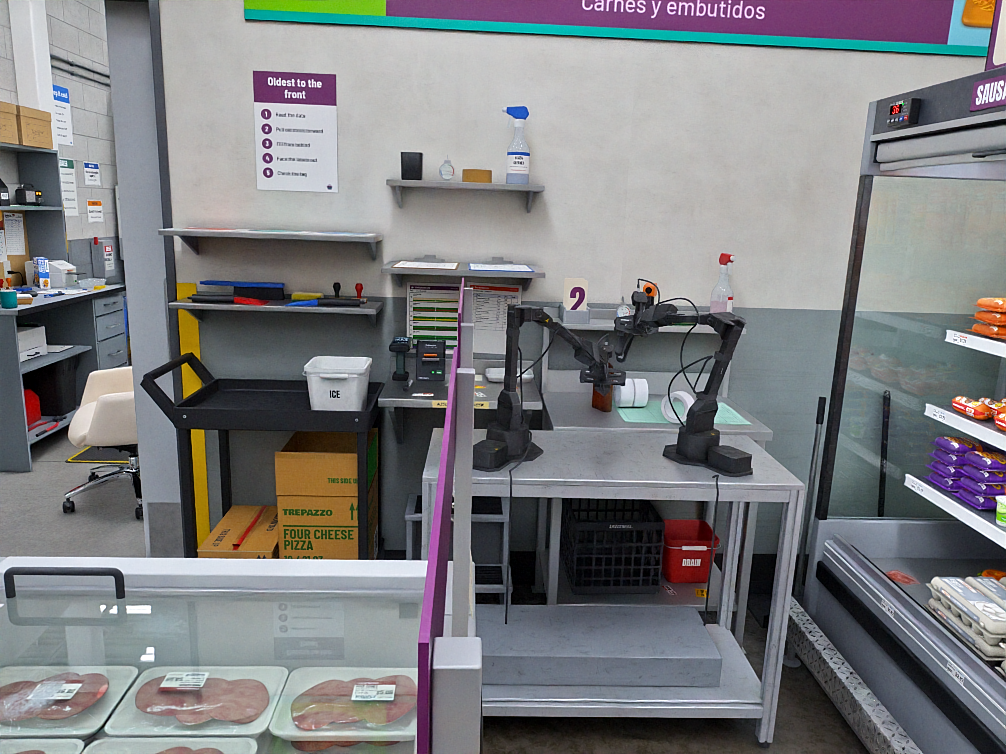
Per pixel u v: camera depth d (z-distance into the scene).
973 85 1.945
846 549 2.625
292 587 1.487
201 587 1.473
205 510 3.133
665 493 2.118
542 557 3.118
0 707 1.353
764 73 2.865
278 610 1.497
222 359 3.001
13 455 4.353
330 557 2.759
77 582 1.462
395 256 2.946
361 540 2.690
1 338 4.204
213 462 3.093
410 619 1.516
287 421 2.567
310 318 2.983
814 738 2.366
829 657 2.433
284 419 2.565
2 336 4.202
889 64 2.881
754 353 3.106
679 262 3.008
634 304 2.554
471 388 0.608
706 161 2.926
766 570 3.326
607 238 2.972
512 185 2.743
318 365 2.759
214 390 2.940
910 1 2.822
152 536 3.277
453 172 2.786
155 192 2.965
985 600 2.192
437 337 3.023
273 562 1.529
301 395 2.945
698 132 2.901
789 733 2.384
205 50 2.749
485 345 3.040
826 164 2.952
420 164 2.761
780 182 2.958
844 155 2.948
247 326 2.978
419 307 2.993
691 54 2.837
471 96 2.830
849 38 2.840
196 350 2.984
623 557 2.795
